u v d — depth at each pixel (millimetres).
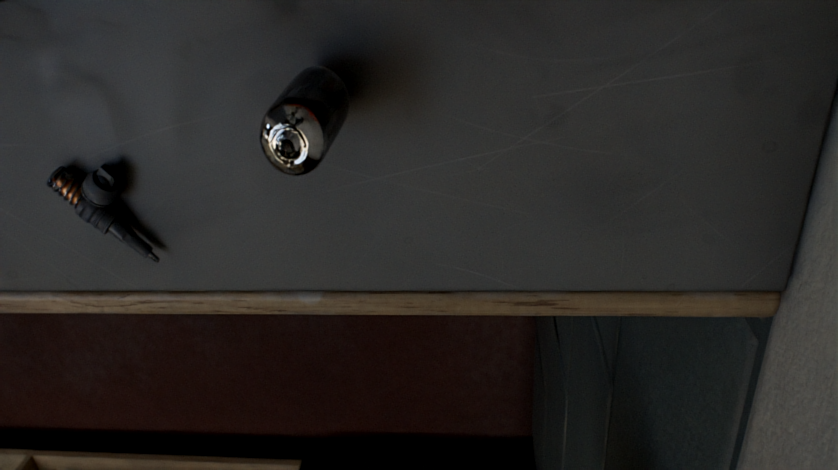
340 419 1554
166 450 1615
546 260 227
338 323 1416
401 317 1389
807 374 218
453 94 203
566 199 215
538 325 1307
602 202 214
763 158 201
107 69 212
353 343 1438
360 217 227
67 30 207
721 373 300
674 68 192
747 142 200
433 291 241
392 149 214
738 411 284
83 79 214
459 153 212
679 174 207
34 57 213
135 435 1663
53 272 255
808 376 217
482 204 220
